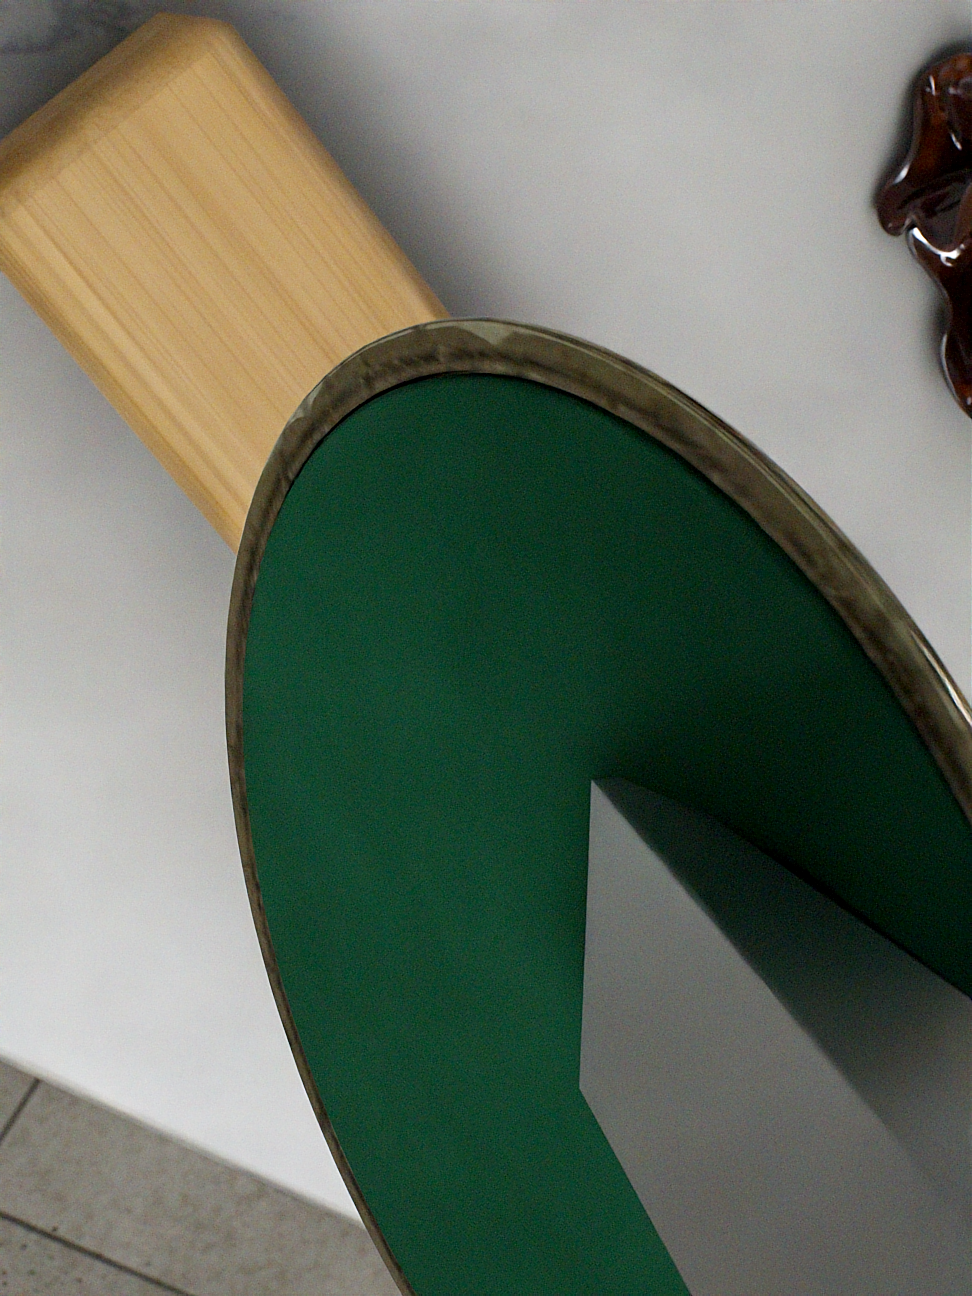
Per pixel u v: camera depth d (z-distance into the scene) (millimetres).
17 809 382
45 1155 1407
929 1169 86
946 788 108
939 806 108
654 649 123
